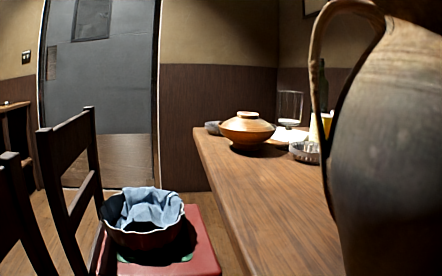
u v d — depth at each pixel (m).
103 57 1.729
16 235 0.231
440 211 0.087
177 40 1.772
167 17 1.711
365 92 0.147
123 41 1.730
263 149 0.699
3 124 1.242
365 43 0.925
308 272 0.228
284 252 0.268
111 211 0.714
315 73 0.184
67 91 1.731
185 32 1.767
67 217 0.462
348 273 0.195
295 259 0.253
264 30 1.863
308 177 0.500
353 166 0.150
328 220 0.332
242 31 1.837
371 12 0.155
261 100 1.989
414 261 0.107
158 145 1.947
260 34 1.866
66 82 1.711
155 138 1.926
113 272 0.523
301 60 1.571
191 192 2.073
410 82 0.110
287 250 0.272
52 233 1.251
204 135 0.842
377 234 0.131
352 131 0.154
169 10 1.699
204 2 1.728
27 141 1.697
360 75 0.160
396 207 0.114
